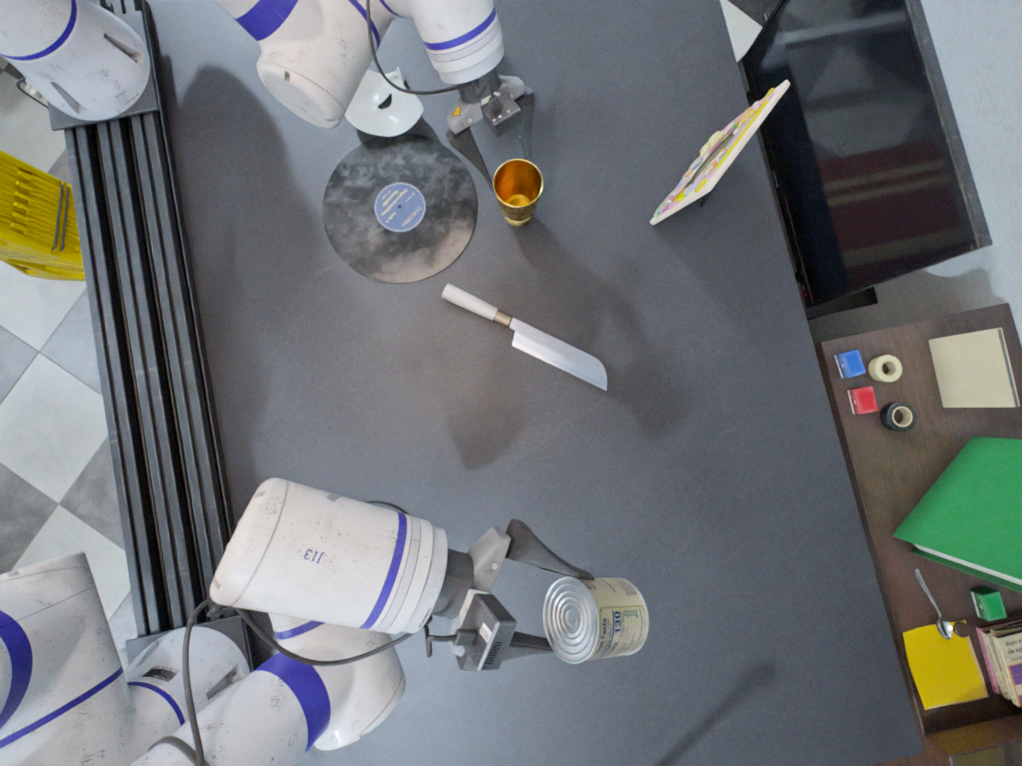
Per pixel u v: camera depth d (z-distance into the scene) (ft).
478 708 2.451
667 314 2.615
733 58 2.735
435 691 2.458
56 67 2.264
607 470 2.547
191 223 2.662
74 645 1.668
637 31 2.750
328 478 2.547
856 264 3.146
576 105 2.714
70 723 1.587
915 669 2.729
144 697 1.902
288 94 1.683
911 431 2.844
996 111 2.789
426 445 2.560
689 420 2.568
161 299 2.493
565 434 2.563
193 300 2.585
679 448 2.556
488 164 2.687
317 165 2.688
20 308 5.584
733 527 2.522
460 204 2.661
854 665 2.464
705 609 2.488
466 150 2.115
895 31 2.540
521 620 2.485
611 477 2.544
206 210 2.668
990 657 2.698
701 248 2.645
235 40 2.750
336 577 1.087
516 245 2.648
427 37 1.695
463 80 1.806
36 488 5.419
